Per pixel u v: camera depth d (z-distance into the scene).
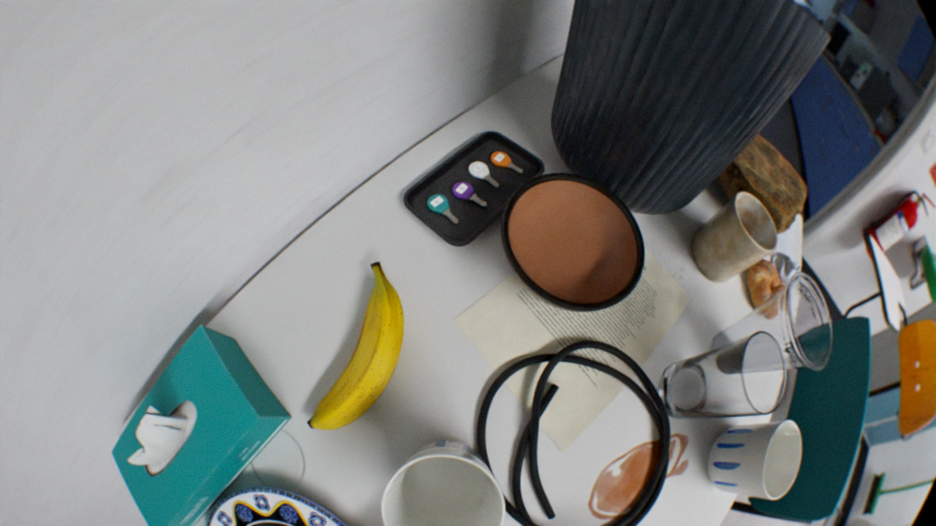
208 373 0.218
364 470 0.240
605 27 0.193
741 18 0.102
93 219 0.141
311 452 0.245
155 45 0.117
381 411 0.265
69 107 0.083
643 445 0.241
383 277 0.293
